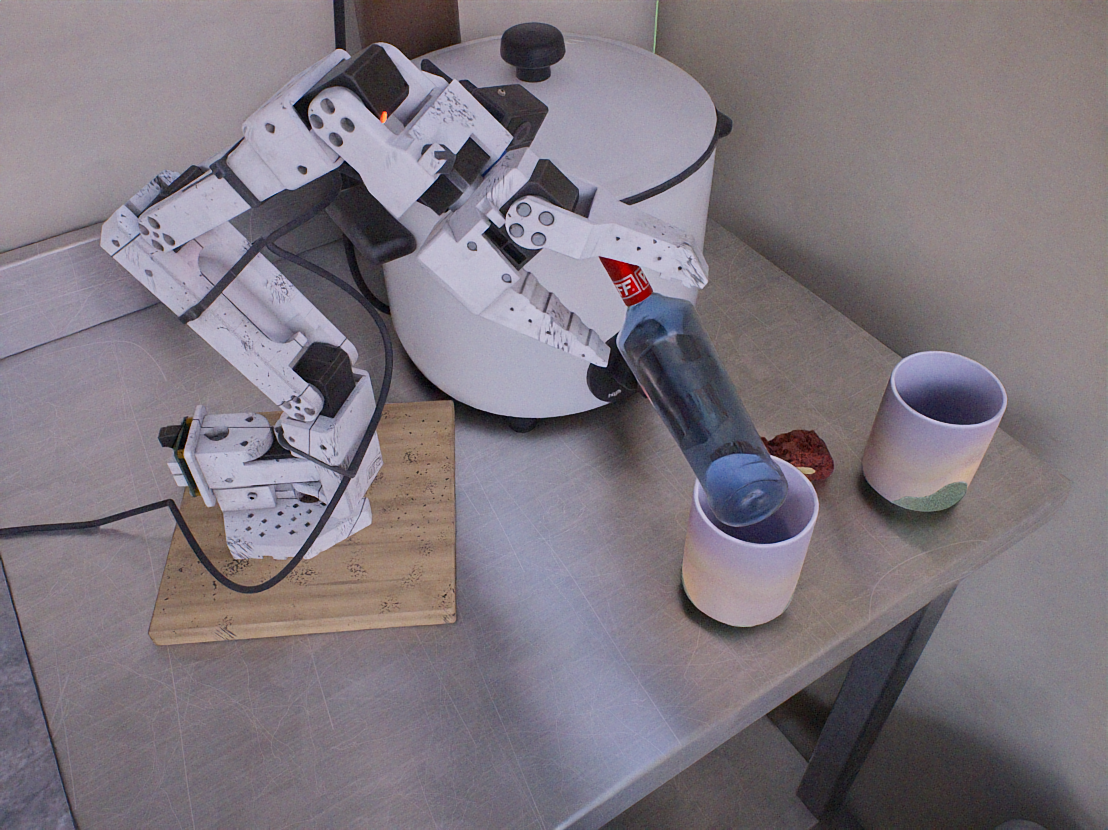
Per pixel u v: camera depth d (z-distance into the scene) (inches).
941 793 42.11
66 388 28.81
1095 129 23.95
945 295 30.28
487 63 24.97
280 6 28.83
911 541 24.19
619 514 24.98
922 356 23.95
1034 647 33.35
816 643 22.17
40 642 22.59
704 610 22.25
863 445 26.55
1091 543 29.35
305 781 20.08
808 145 32.78
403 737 20.73
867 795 47.91
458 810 19.59
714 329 30.19
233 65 29.14
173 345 30.13
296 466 22.61
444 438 26.21
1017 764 36.78
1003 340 29.05
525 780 20.00
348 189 24.85
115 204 29.76
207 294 18.79
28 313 29.31
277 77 30.14
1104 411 27.04
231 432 22.51
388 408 27.09
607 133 22.95
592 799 19.69
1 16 25.02
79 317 30.32
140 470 26.40
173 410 28.05
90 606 23.27
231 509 23.77
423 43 27.77
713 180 38.14
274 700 21.41
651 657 21.99
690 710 21.04
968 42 25.98
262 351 19.39
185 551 23.65
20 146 27.21
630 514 24.97
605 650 22.14
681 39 36.29
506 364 25.17
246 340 19.18
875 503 25.08
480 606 23.05
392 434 26.36
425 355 26.83
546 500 25.36
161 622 22.21
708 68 35.63
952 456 22.79
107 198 29.51
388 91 14.98
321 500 23.49
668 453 26.47
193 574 23.15
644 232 15.40
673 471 26.00
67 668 22.08
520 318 16.65
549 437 26.99
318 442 20.73
